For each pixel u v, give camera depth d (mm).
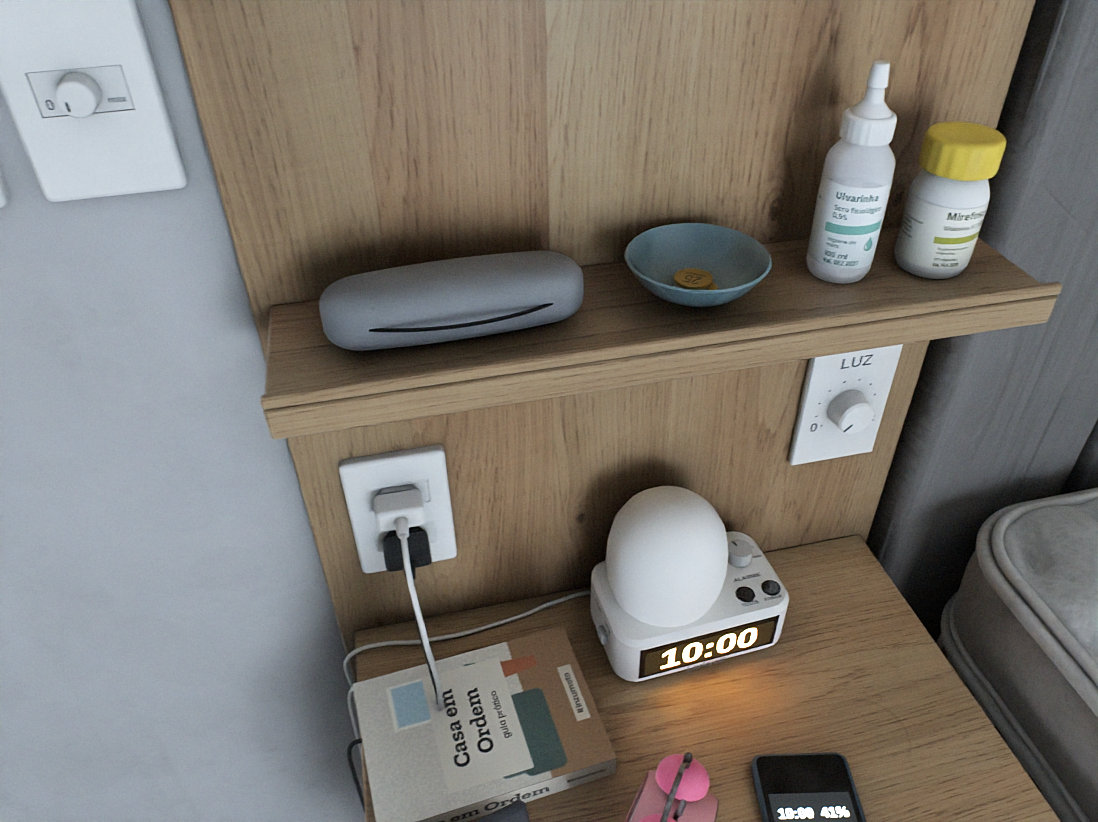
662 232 560
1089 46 540
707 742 666
